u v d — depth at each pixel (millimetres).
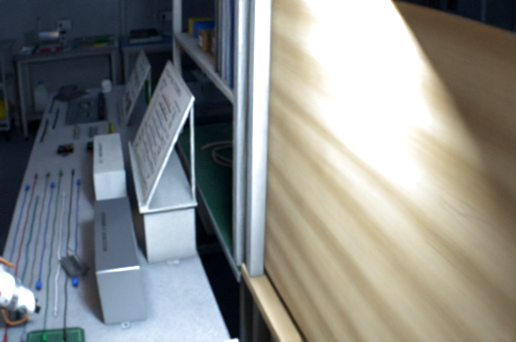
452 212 514
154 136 1429
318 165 868
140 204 1260
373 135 679
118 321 1087
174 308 1168
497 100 432
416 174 582
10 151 4075
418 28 554
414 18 560
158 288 1238
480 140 462
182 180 1454
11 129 4617
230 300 2459
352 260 762
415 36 562
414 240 592
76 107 2645
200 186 1820
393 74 617
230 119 2567
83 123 2398
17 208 1545
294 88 950
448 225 522
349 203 763
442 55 514
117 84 5145
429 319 559
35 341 971
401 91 602
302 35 893
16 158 3939
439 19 512
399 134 614
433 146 544
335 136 796
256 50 1054
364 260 724
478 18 7024
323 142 842
